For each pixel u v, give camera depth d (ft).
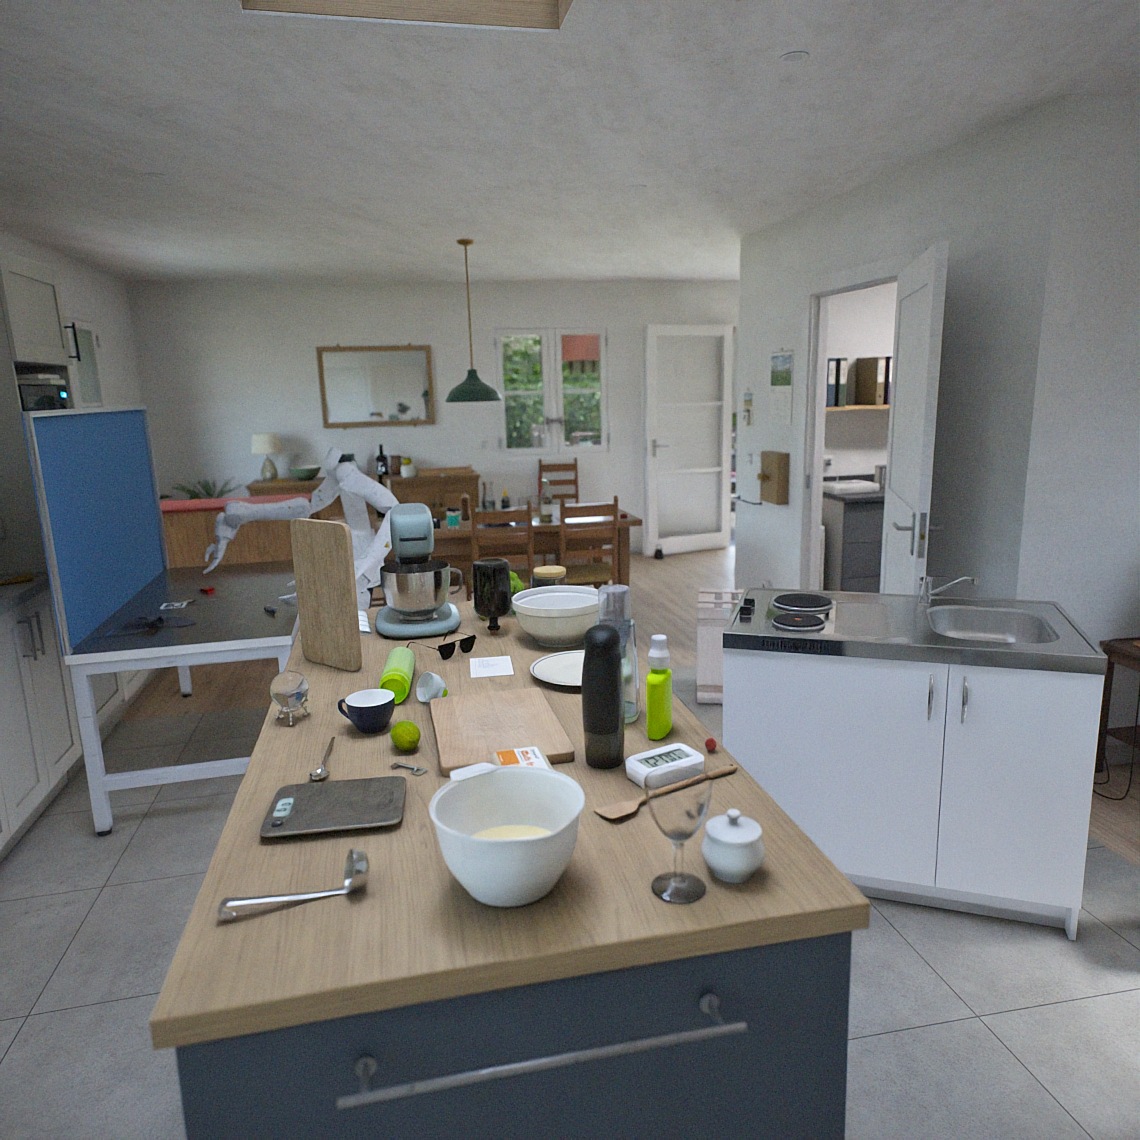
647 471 25.497
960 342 11.469
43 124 9.572
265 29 7.176
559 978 3.506
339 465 12.209
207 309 22.914
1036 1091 6.419
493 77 8.358
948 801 8.069
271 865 4.175
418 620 8.009
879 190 13.069
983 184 10.869
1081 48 8.232
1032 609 8.900
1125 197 9.945
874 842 8.379
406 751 5.428
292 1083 3.388
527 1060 3.374
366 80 8.362
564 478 25.857
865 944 8.054
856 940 8.113
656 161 11.650
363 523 12.602
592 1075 3.673
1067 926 8.126
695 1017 3.723
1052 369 10.214
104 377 20.158
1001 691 7.711
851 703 8.156
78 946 8.403
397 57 7.811
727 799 4.687
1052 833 7.839
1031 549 10.673
